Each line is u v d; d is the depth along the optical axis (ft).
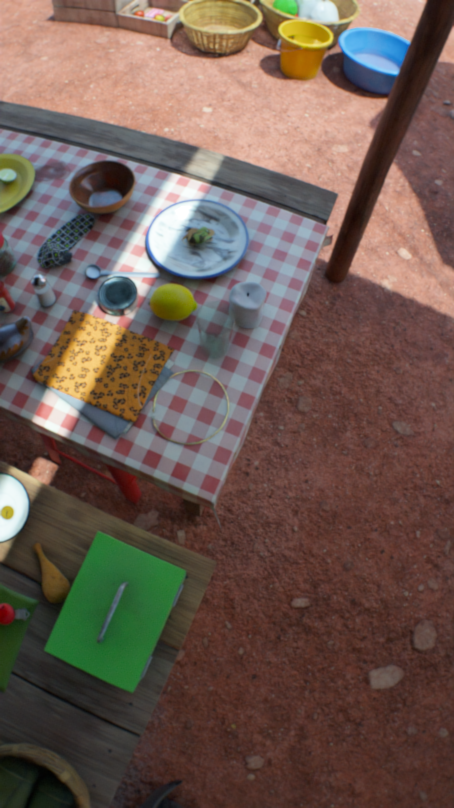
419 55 3.356
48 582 2.675
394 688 4.799
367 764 4.496
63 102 7.656
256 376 3.329
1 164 3.883
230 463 3.175
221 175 5.238
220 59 8.265
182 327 3.430
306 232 3.781
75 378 3.213
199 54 8.294
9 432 5.588
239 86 7.961
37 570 2.820
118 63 8.109
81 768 2.419
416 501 5.556
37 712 2.519
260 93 7.913
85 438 3.120
